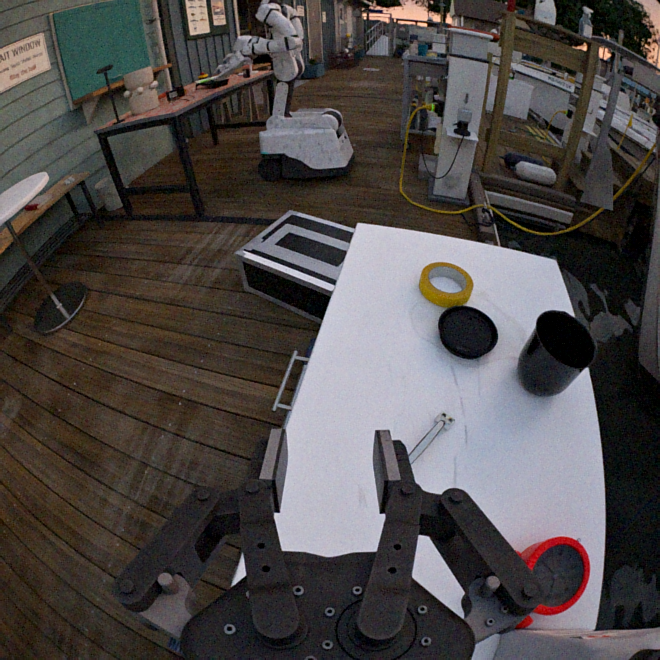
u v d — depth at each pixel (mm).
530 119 4035
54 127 1611
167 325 1431
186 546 92
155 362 1300
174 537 93
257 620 63
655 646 71
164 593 77
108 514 886
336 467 440
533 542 341
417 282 667
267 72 2261
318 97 4284
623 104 3866
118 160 2385
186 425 1118
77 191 2057
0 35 742
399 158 2527
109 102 2018
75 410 1146
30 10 822
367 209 1976
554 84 3947
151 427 1110
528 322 589
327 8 5985
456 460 434
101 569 757
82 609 640
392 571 82
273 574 79
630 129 2305
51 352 1351
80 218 1988
